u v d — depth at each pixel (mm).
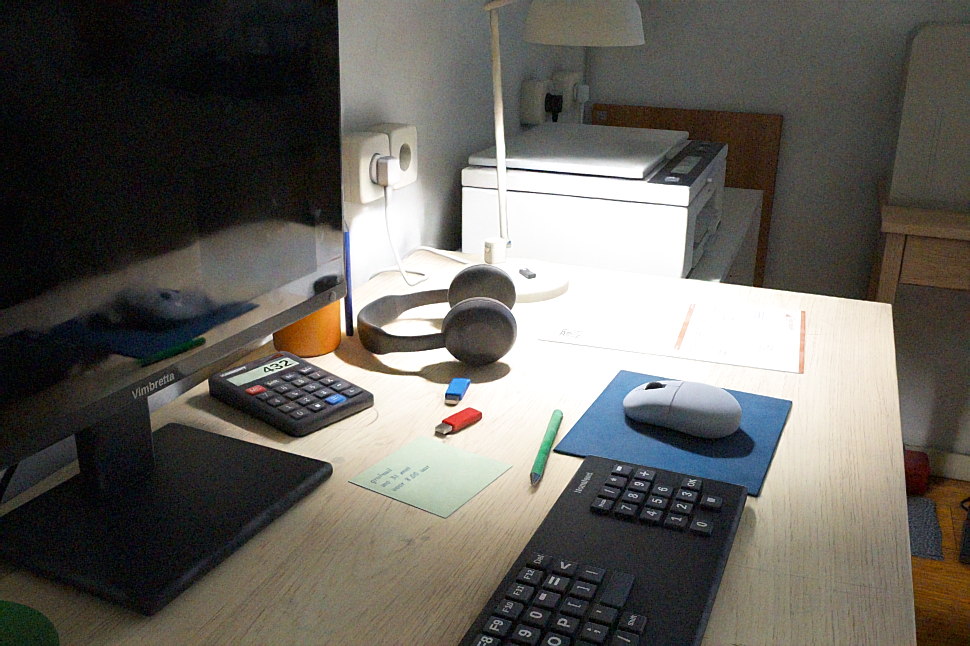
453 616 609
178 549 647
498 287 1095
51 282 582
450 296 1103
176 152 667
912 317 2157
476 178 1414
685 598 601
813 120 2097
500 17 1666
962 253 1683
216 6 680
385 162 1183
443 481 772
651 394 861
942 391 2186
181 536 663
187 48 660
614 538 666
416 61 1371
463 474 783
